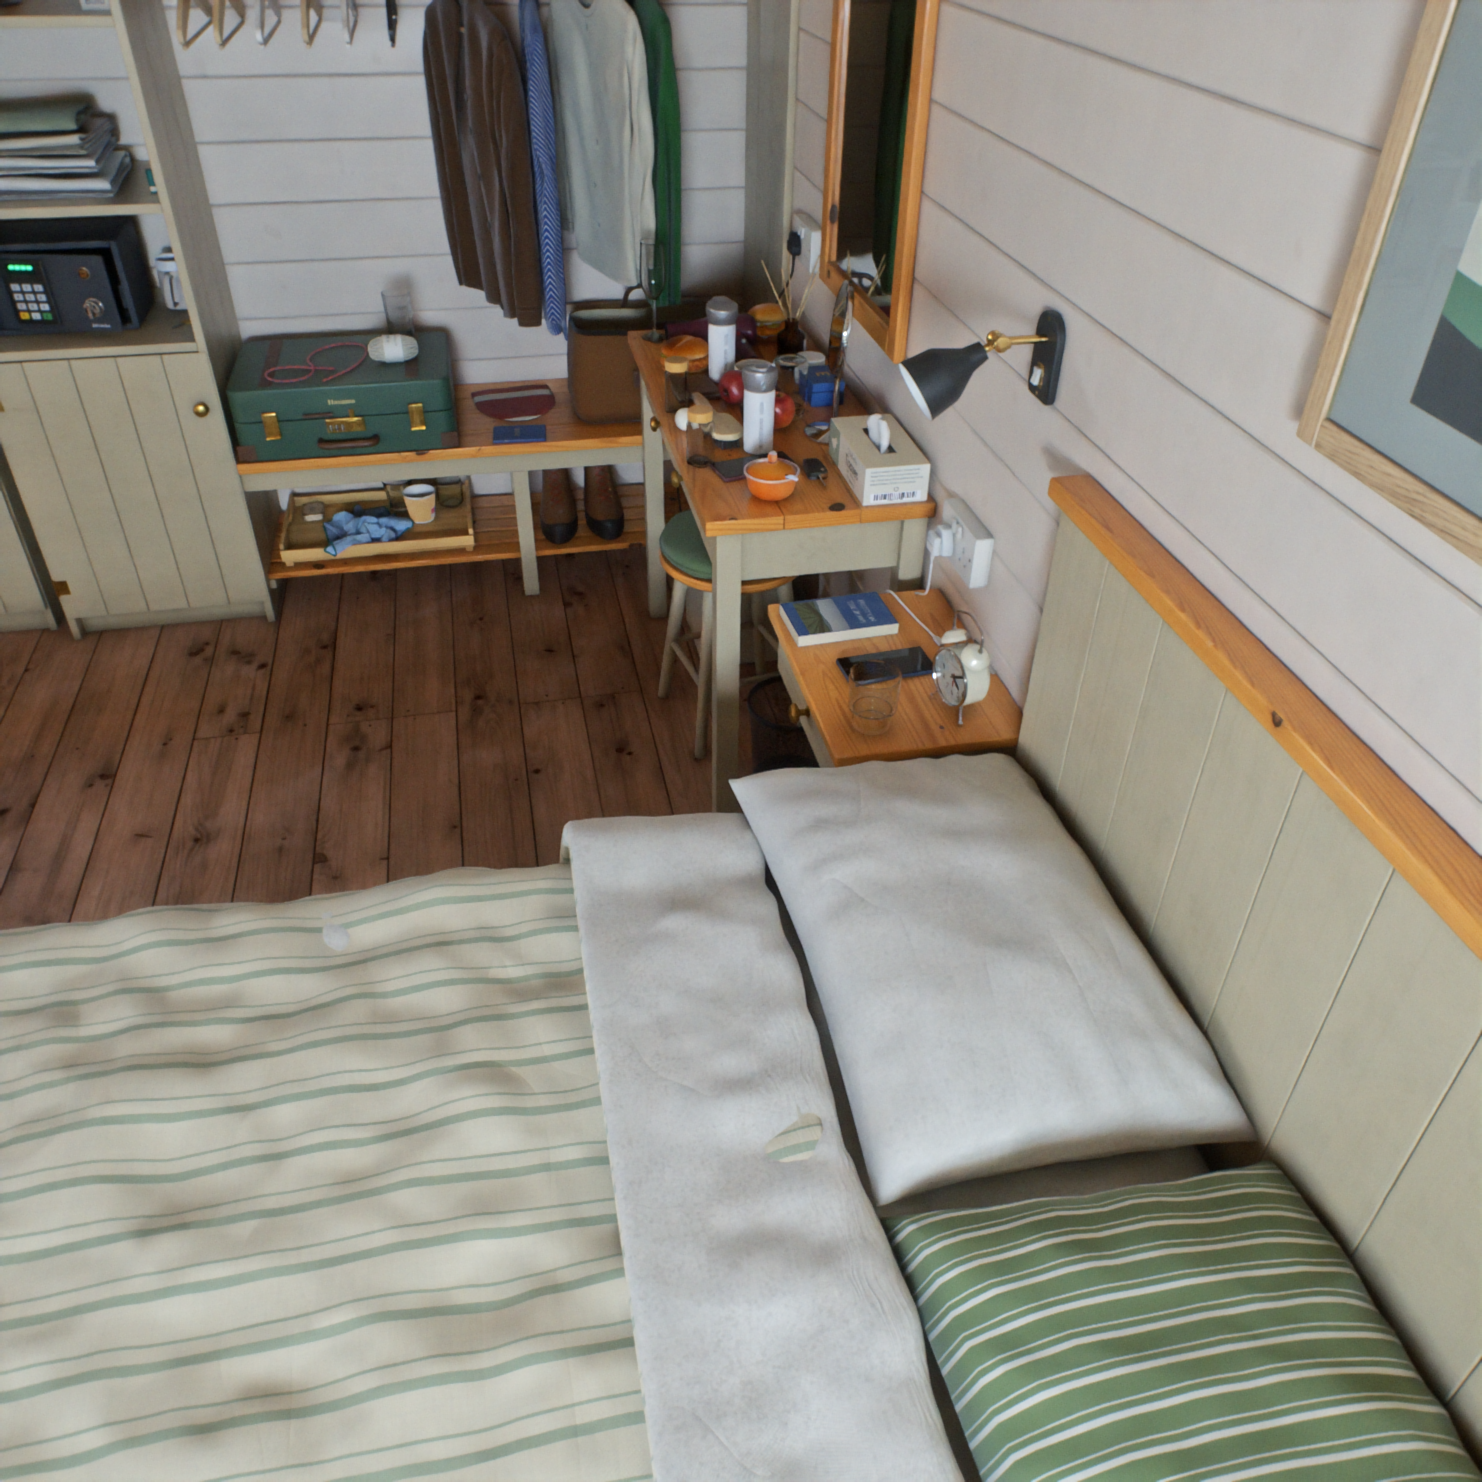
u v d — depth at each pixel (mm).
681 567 2559
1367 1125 1131
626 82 2676
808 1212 1190
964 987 1338
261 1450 1055
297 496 3511
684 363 2412
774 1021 1380
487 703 2956
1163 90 1335
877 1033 1327
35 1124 1318
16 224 2825
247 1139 1314
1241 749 1261
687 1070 1330
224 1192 1267
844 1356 1072
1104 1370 1008
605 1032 1374
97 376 2782
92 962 1539
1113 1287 1071
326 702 2949
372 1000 1475
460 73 2807
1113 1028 1329
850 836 1535
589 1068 1394
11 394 2766
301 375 2946
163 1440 1059
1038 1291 1075
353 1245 1212
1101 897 1497
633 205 2818
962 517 1982
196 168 2912
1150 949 1501
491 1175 1284
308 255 3140
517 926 1584
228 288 3126
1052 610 1663
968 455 2000
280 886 2440
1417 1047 1053
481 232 2934
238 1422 1074
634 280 2967
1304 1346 1031
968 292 1922
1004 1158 1260
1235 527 1296
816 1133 1265
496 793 2684
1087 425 1591
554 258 2805
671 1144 1261
